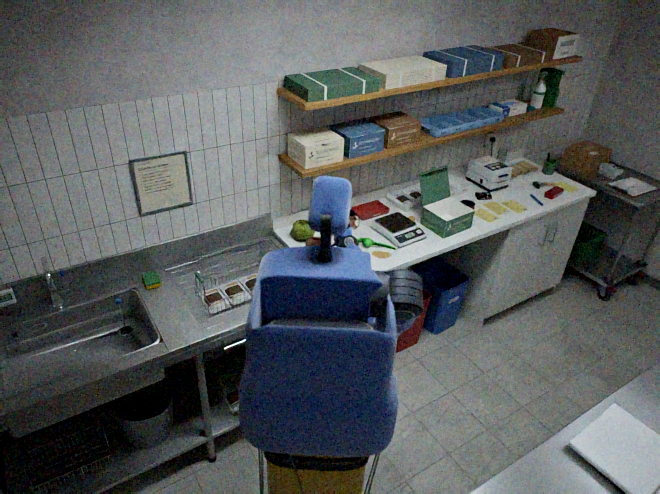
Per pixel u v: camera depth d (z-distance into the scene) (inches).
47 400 74.45
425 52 111.21
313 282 53.63
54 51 75.17
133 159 88.75
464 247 136.87
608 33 146.90
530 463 68.65
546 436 112.56
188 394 108.40
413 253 107.52
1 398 73.99
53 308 90.23
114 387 79.99
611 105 155.36
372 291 54.05
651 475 66.45
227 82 91.74
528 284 141.51
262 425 53.87
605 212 166.11
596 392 123.48
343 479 62.74
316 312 55.89
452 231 113.38
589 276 152.47
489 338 137.35
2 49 71.75
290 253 56.79
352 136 101.85
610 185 144.14
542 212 125.01
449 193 119.26
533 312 147.06
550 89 134.53
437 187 116.94
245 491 99.34
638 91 147.81
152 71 83.93
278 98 98.89
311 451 55.85
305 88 90.45
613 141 157.75
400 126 107.88
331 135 101.86
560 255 143.55
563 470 68.00
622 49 148.47
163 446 98.06
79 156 84.10
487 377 125.90
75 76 78.21
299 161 100.60
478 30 118.98
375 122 109.94
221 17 85.82
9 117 76.10
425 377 124.97
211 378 112.17
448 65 106.68
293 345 48.42
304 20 94.16
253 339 48.75
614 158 158.90
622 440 70.59
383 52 107.25
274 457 61.35
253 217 108.77
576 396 122.21
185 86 88.02
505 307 140.70
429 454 107.60
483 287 134.89
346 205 54.21
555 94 133.70
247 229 108.83
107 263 95.03
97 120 82.95
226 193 102.69
